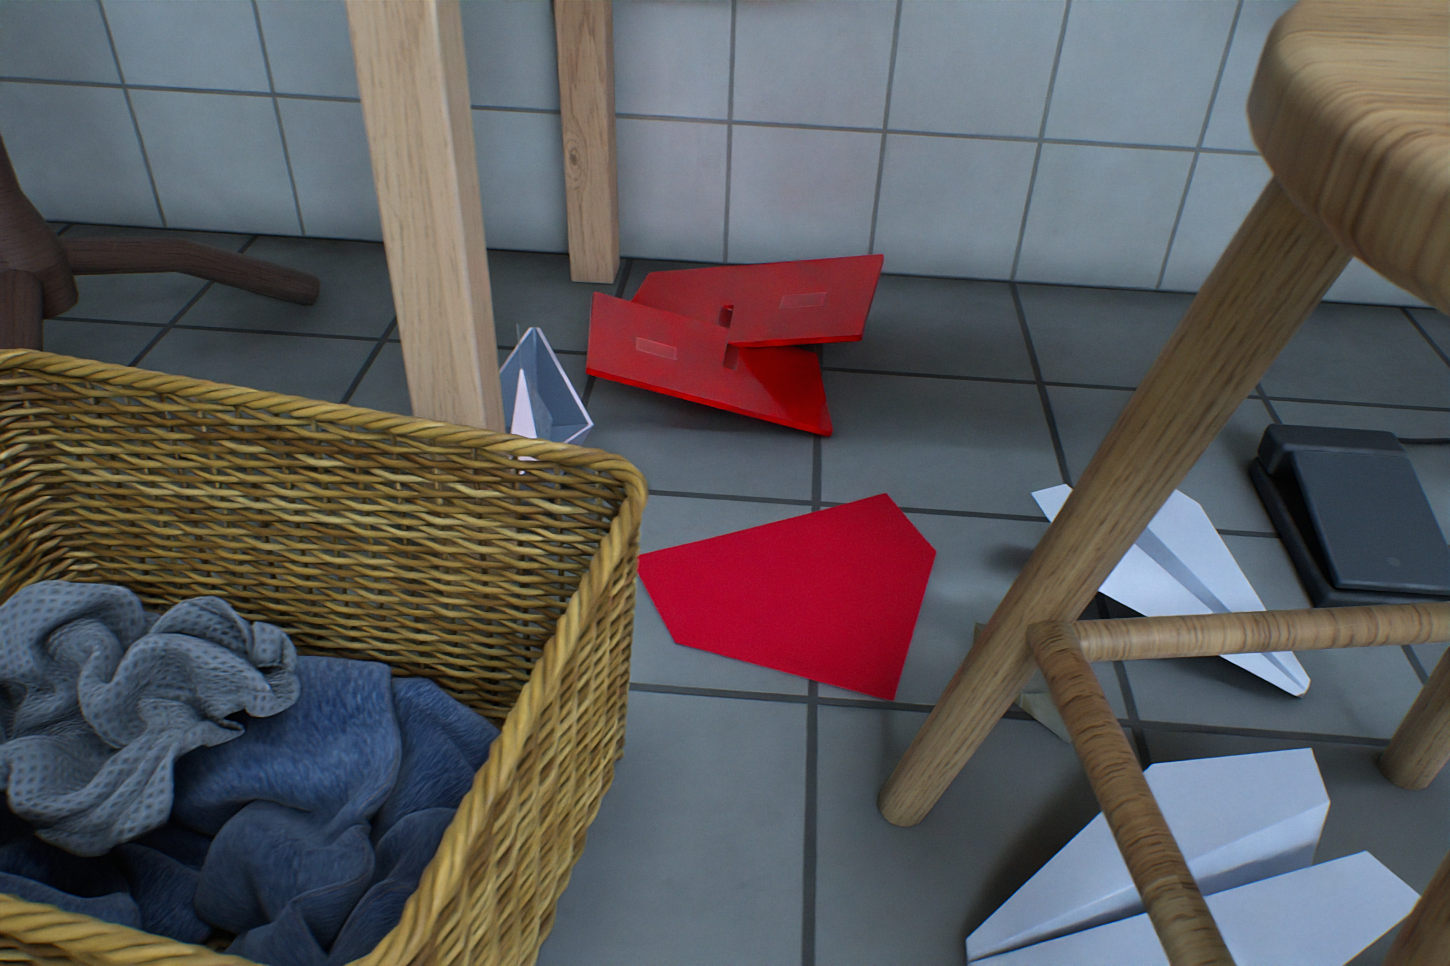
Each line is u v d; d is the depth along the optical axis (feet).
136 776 1.605
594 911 1.902
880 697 2.304
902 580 2.593
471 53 3.495
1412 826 2.102
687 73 3.488
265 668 1.879
